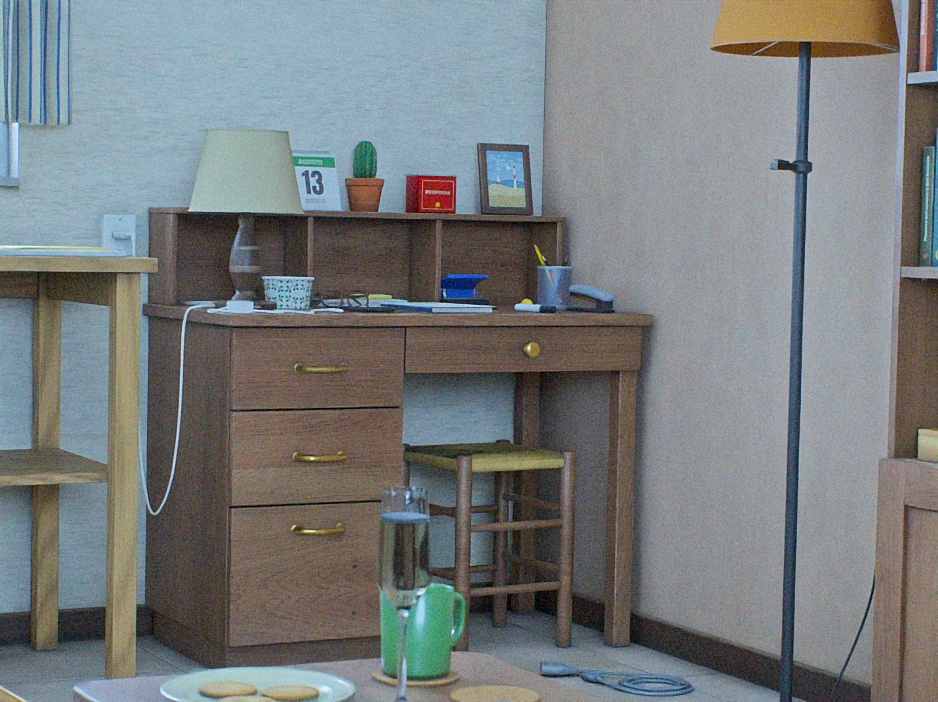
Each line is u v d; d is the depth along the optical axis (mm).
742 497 4480
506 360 4602
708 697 4301
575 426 5091
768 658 4388
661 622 4748
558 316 4631
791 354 3902
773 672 4373
